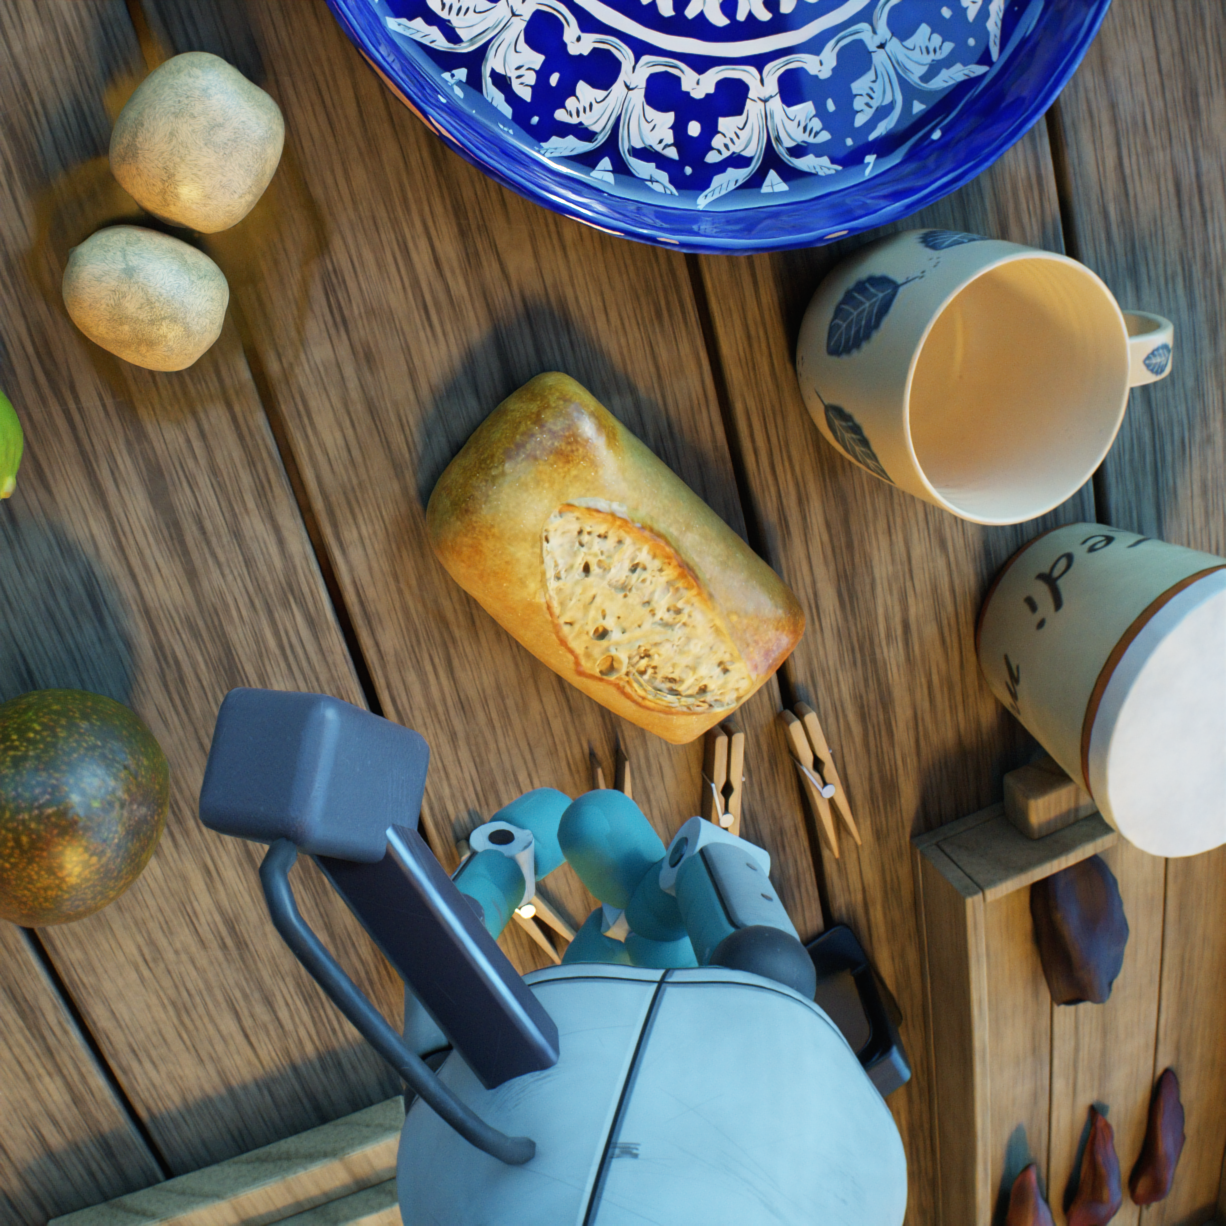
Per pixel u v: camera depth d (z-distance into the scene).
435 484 0.416
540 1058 0.152
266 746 0.141
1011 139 0.378
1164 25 0.416
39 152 0.366
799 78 0.387
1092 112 0.421
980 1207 0.511
